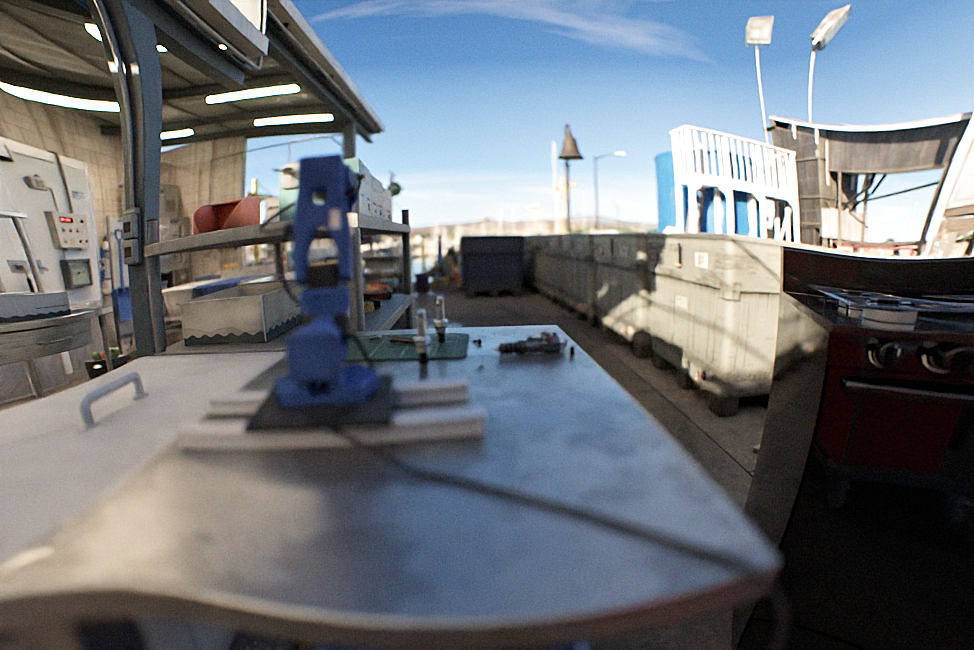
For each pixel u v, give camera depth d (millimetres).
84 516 239
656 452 363
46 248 3129
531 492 315
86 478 345
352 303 949
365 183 1095
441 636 194
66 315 1536
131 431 471
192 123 5580
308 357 397
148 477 303
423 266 11192
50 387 3081
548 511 290
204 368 784
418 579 226
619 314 4242
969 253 5497
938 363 542
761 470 1171
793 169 6949
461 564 239
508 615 197
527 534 266
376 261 5732
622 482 320
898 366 550
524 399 505
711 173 7539
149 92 1527
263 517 275
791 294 1043
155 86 1559
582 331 5088
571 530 267
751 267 2237
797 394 865
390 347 751
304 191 443
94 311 1696
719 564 212
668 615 199
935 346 556
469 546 256
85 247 3466
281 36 2887
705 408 2678
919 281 897
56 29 3197
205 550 227
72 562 199
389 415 395
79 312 1626
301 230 452
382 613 197
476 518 286
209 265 7512
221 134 6740
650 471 332
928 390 548
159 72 1574
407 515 289
